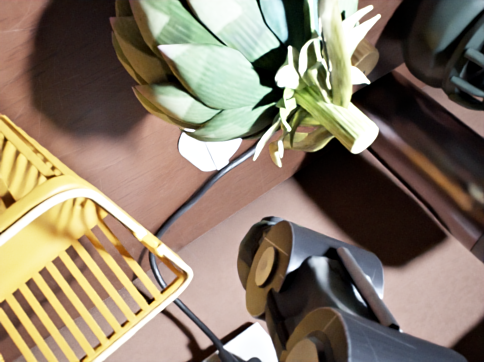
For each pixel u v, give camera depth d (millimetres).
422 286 534
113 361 494
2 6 250
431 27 380
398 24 415
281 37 222
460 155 459
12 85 283
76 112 324
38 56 281
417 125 477
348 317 67
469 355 501
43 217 366
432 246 555
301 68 225
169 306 520
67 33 282
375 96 496
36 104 302
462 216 454
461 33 373
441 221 478
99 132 349
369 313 77
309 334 71
